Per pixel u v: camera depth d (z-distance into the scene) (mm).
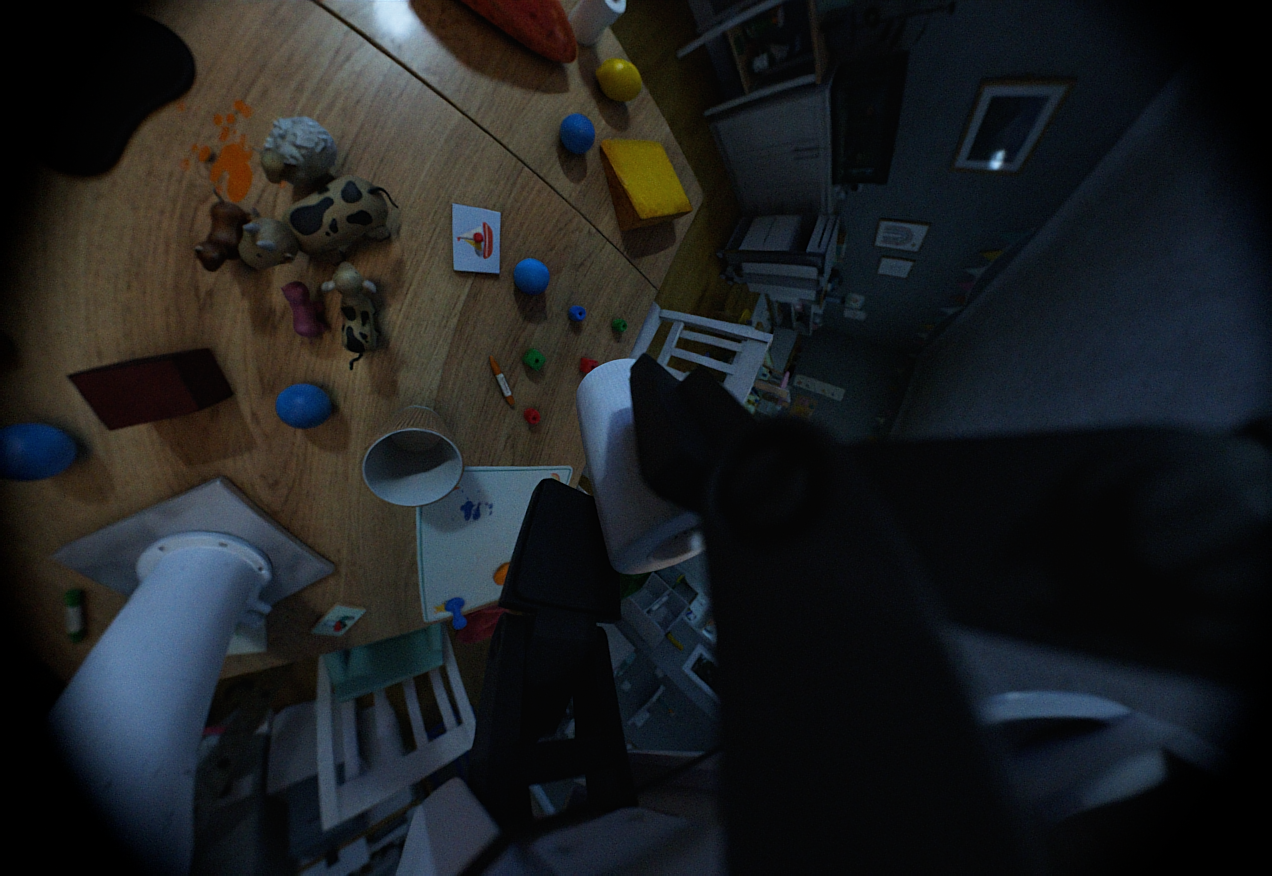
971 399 1202
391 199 123
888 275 1706
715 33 499
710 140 1078
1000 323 984
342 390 169
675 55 638
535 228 256
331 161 77
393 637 432
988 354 1087
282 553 134
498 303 270
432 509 295
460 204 179
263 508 122
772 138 928
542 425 406
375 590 245
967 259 1054
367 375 185
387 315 181
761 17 465
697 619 3874
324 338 141
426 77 92
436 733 1281
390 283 170
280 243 67
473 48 97
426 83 96
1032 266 674
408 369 218
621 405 70
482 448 334
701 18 537
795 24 446
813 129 773
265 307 93
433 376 244
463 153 156
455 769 1295
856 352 3014
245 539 102
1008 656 337
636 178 288
